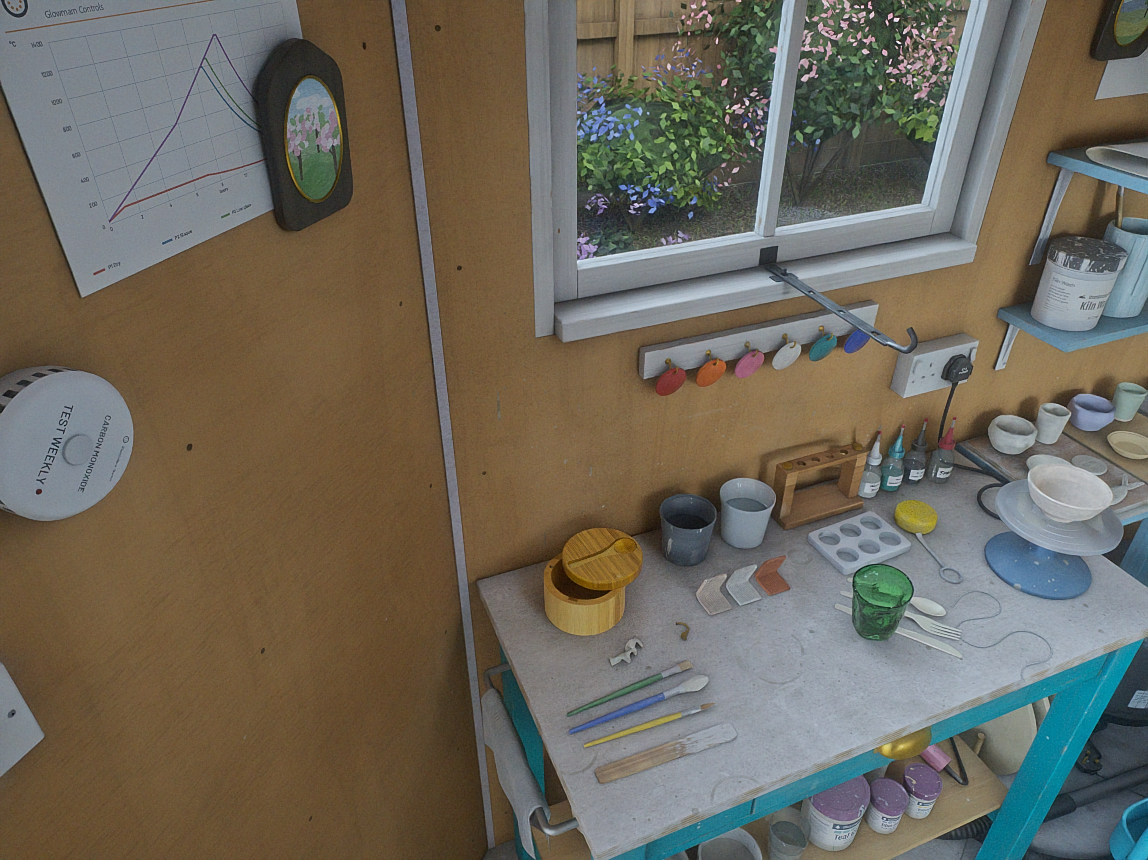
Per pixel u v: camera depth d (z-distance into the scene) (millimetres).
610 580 1235
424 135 957
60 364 610
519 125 994
